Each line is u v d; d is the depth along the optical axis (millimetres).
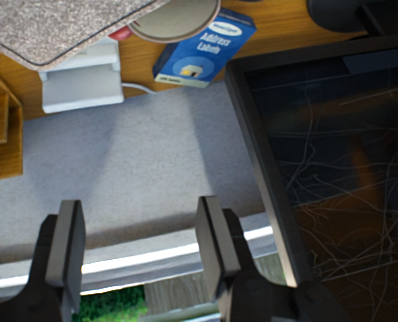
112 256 380
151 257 428
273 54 292
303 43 449
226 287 93
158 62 416
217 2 236
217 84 516
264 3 361
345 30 421
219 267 95
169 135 481
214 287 101
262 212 399
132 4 125
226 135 480
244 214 433
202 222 119
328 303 85
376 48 291
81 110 502
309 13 383
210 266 107
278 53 293
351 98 270
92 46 347
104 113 499
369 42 295
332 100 270
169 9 279
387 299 205
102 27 133
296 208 236
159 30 266
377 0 360
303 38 438
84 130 488
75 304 95
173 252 424
